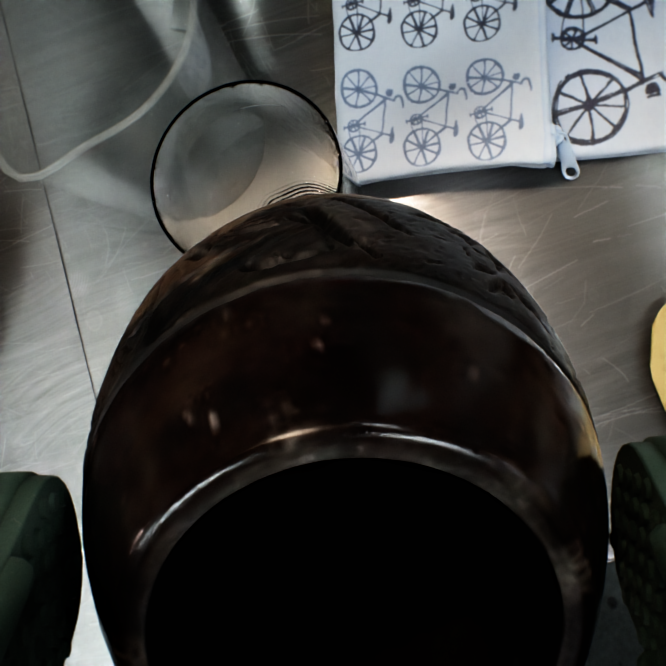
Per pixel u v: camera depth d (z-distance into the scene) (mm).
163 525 121
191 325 139
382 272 140
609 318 439
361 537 198
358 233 151
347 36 464
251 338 130
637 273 440
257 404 121
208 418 123
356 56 462
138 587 124
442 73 457
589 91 448
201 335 135
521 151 438
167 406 129
